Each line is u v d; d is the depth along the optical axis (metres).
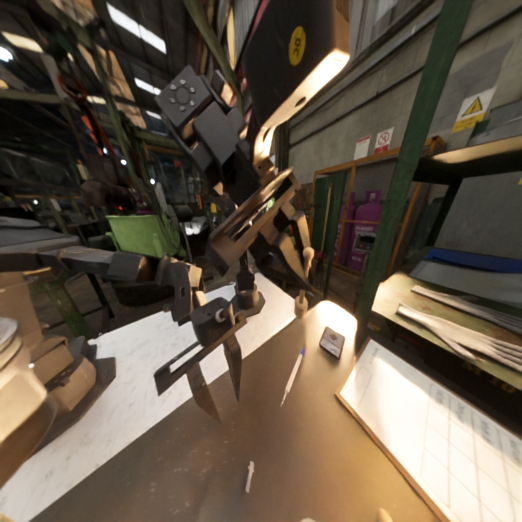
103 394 0.405
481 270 0.683
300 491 0.206
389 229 0.383
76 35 2.887
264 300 0.723
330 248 1.680
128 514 0.200
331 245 1.662
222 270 0.120
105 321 1.457
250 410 0.279
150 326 0.611
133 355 0.499
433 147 1.612
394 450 0.235
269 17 0.057
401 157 0.343
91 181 1.932
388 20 2.249
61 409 0.361
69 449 0.323
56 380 0.365
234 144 0.112
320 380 0.321
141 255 0.211
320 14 0.051
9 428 0.085
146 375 0.439
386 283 0.599
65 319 0.869
